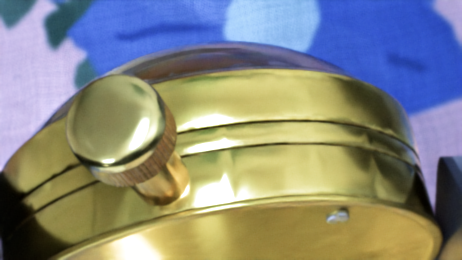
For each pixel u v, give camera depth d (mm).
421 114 247
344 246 174
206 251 165
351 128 162
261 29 265
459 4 254
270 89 159
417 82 250
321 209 157
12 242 169
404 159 169
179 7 272
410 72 251
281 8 266
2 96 274
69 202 158
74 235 156
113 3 277
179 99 157
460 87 246
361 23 259
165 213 151
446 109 245
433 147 244
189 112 156
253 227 159
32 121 269
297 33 262
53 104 270
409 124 179
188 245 161
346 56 257
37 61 275
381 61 254
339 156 158
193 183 152
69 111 135
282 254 172
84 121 133
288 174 154
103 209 155
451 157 180
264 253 170
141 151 131
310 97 160
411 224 170
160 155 135
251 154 154
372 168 161
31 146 167
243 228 158
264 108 157
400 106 177
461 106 244
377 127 166
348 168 158
